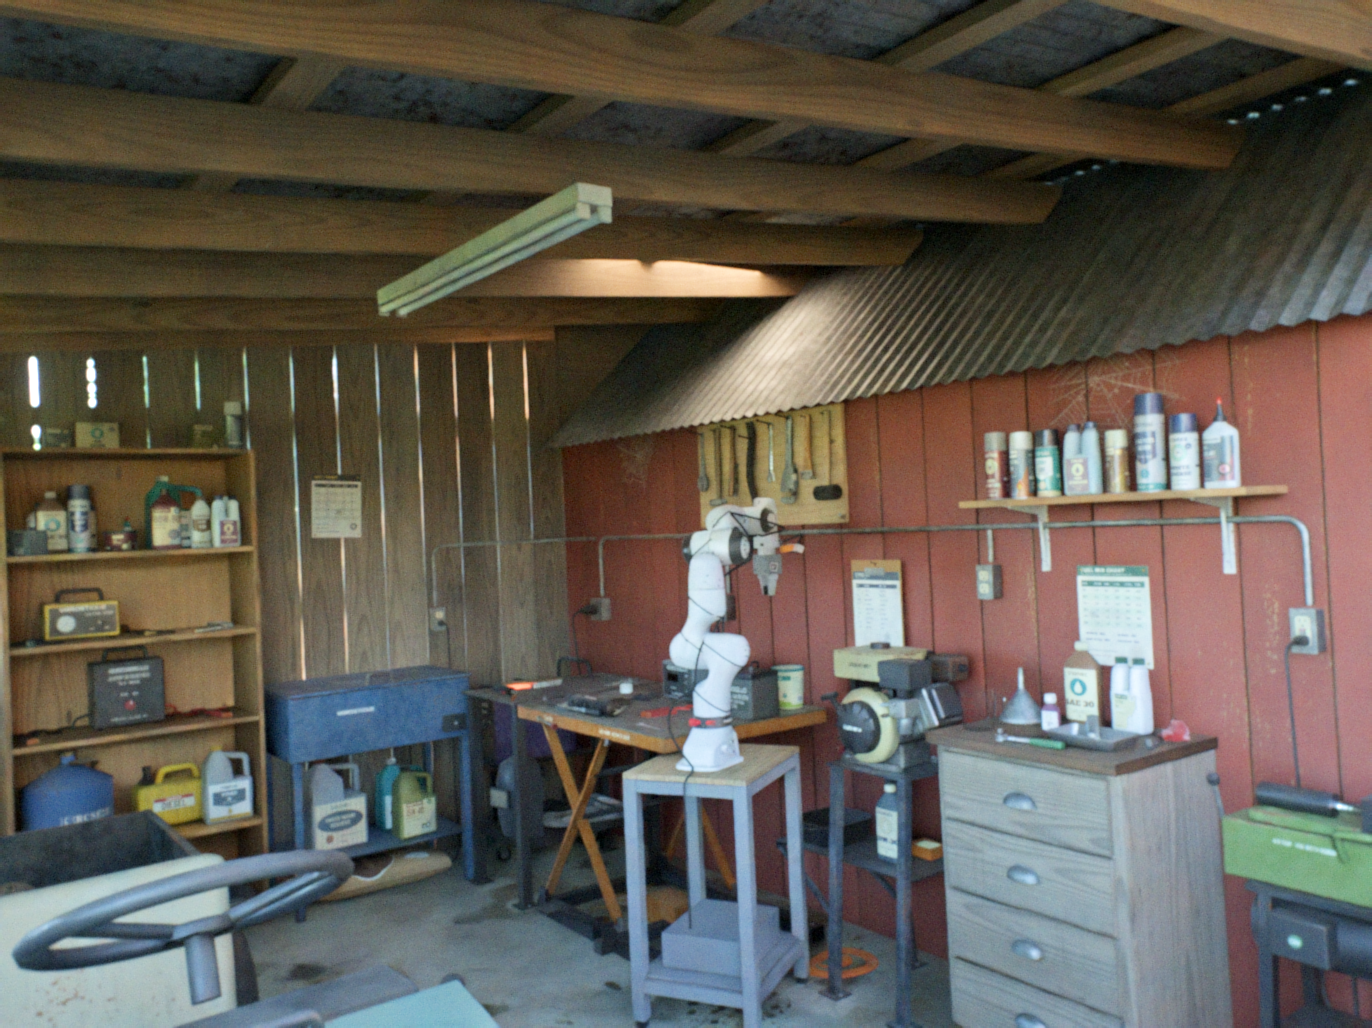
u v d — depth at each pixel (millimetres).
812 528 4063
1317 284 2614
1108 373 3073
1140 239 3309
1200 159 3223
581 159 2716
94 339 4360
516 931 4029
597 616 5216
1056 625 3230
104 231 2663
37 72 2106
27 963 1180
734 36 2313
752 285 4713
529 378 5451
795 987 3448
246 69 2192
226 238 2826
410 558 5049
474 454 5259
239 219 2847
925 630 3635
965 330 3561
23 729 4133
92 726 4080
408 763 5010
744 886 3074
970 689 3492
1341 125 3089
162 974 1833
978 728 3067
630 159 2803
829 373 3963
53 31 1944
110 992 1787
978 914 2942
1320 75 2942
